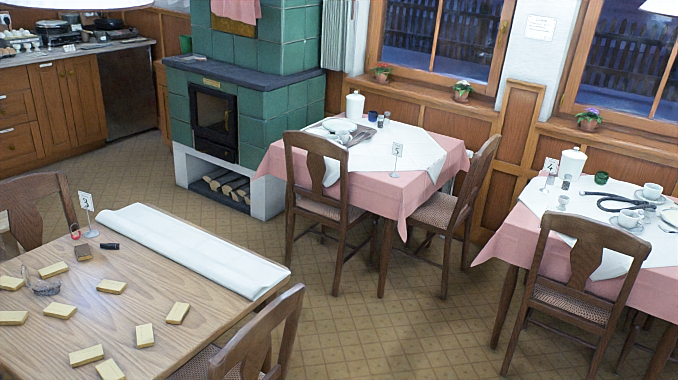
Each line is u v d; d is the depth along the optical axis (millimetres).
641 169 2747
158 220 2009
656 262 1997
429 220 2751
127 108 4486
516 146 3072
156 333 1476
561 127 2867
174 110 3595
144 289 1645
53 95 3848
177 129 3653
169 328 1498
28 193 1909
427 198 2747
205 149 3548
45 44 4018
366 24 3463
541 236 2044
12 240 2453
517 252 2213
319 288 2903
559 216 1960
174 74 3463
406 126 3163
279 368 1619
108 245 1821
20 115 3686
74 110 4022
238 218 3521
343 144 2851
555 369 2477
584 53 2807
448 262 2784
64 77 3874
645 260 1999
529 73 2889
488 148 2577
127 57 4334
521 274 3165
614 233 1868
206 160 3606
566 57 2887
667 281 1929
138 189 3789
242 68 3364
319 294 2856
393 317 2729
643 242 1826
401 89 3330
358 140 2912
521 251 2203
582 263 2014
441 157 2792
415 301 2861
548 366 2492
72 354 1366
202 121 3619
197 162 3841
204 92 3337
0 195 1830
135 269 1733
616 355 2592
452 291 2965
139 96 4553
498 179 3208
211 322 1532
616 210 2271
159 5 4302
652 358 2138
